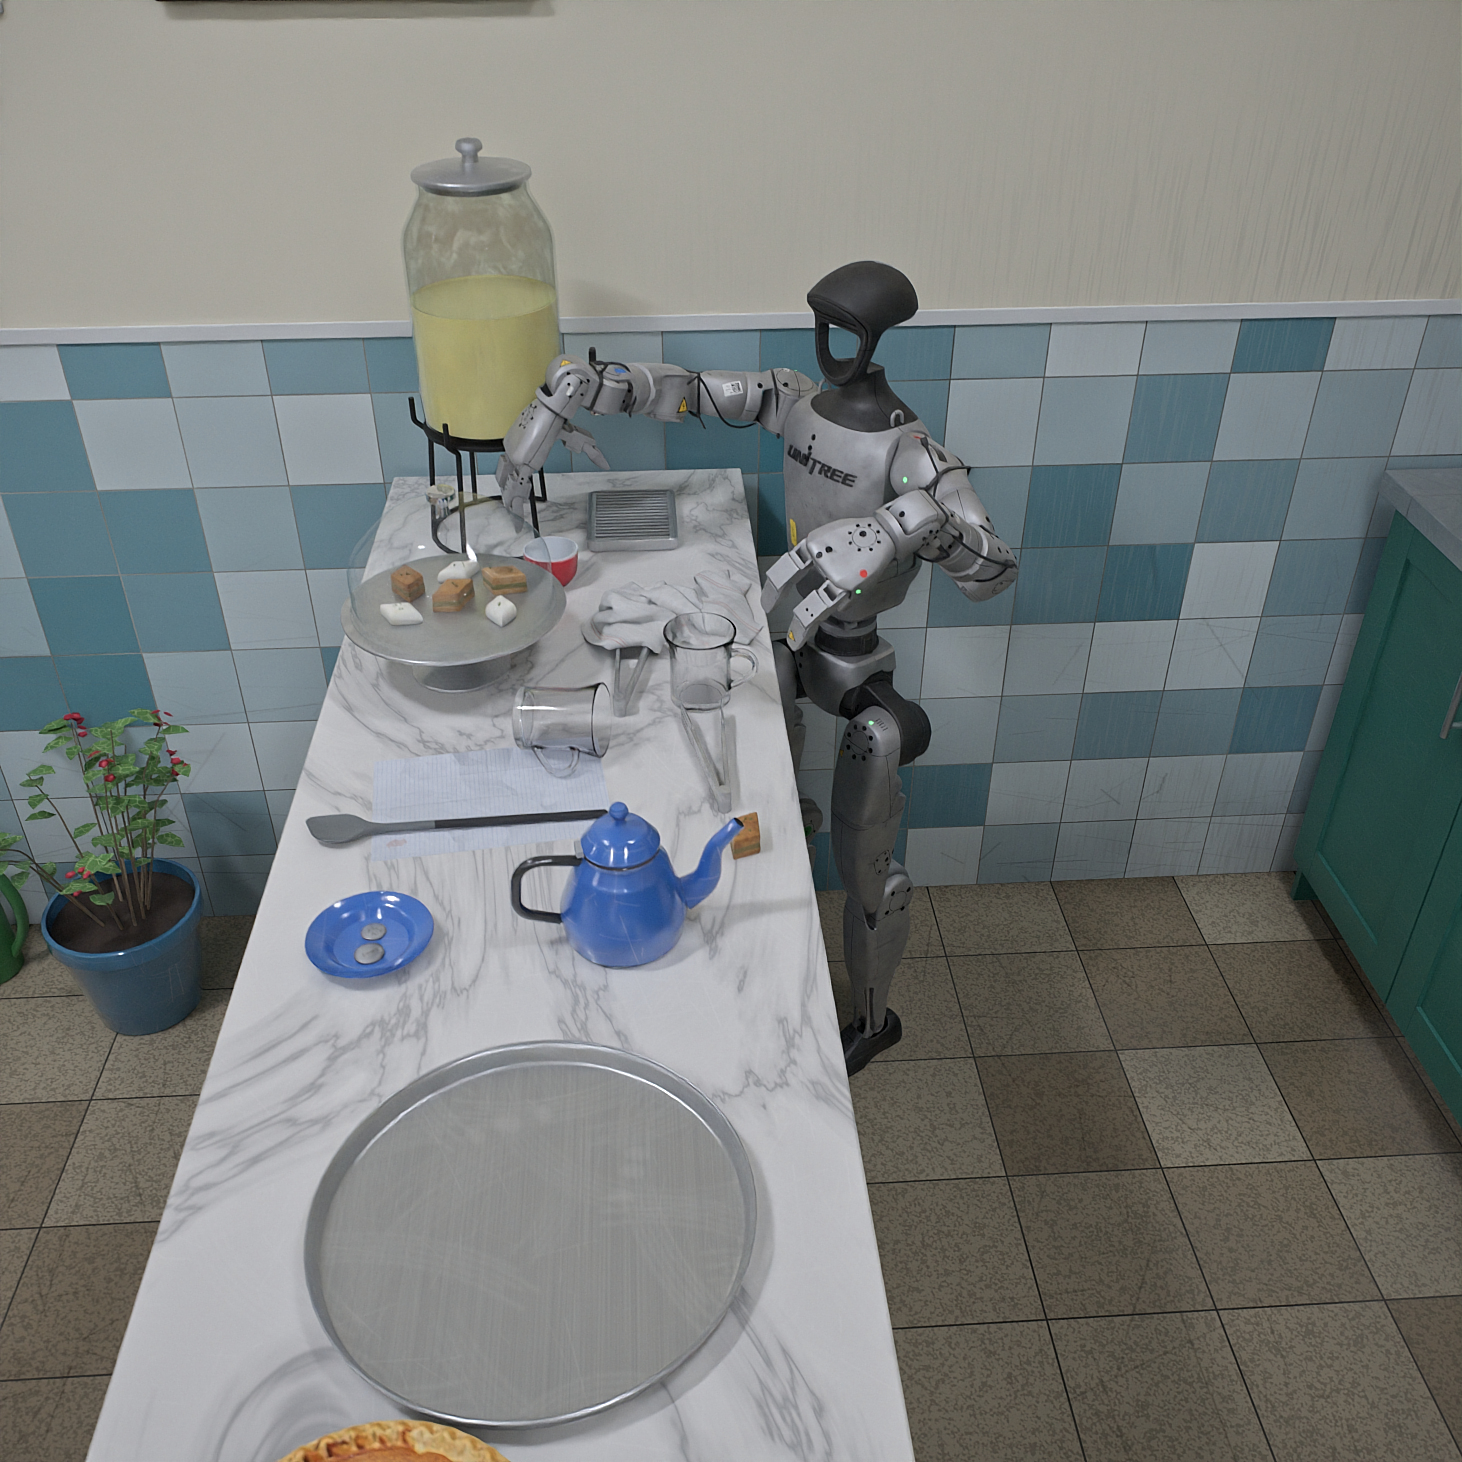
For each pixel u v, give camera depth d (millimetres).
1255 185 2061
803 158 2000
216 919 2721
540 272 2067
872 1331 1004
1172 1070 2405
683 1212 1084
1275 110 2003
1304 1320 2018
